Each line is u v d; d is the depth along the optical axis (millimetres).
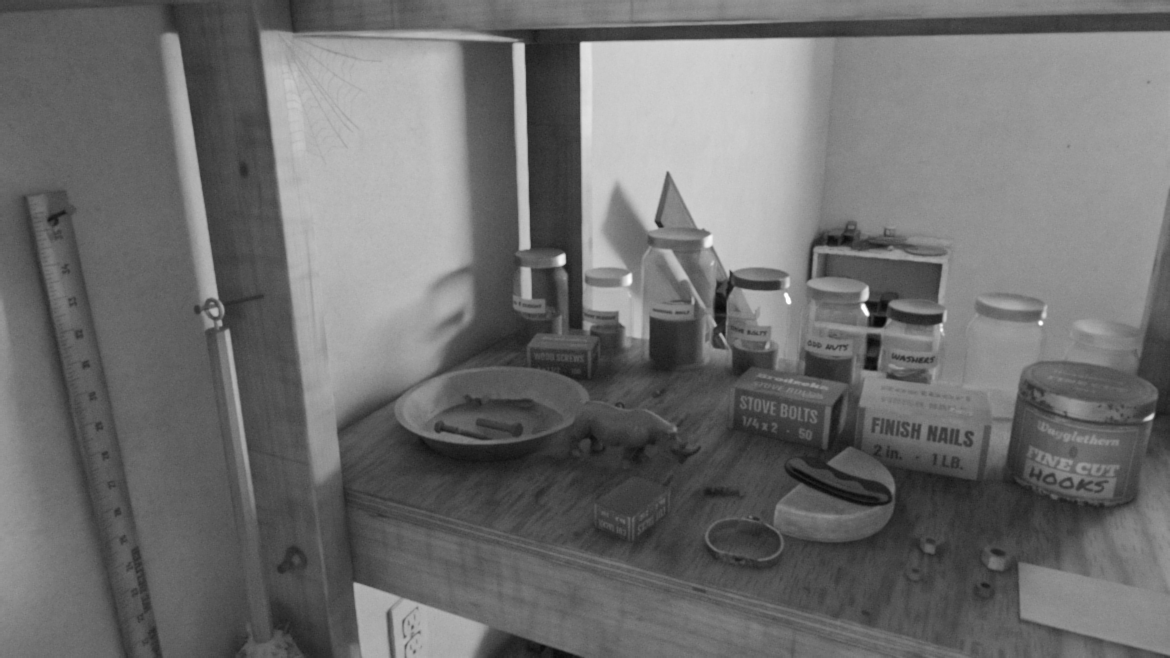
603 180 1490
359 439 876
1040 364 795
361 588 997
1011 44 3164
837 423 860
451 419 919
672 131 1786
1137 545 675
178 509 741
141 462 701
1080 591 614
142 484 704
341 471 808
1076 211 3226
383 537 774
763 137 2528
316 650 806
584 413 812
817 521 678
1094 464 722
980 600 608
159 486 720
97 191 636
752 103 2360
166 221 693
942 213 3439
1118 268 3219
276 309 696
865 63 3406
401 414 859
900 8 464
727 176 2221
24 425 608
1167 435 869
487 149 1128
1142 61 3003
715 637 641
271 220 670
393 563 778
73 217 621
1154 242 3143
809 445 850
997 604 604
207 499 769
